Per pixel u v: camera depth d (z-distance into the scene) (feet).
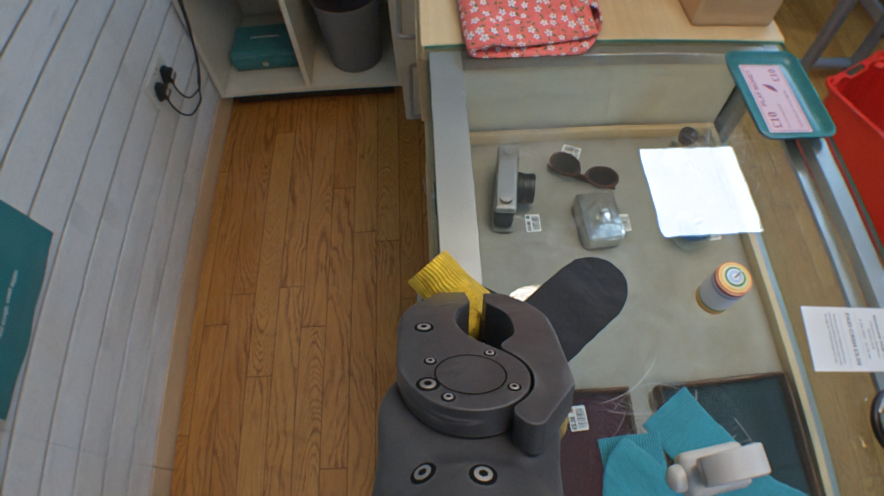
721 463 0.814
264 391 4.783
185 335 4.906
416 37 2.699
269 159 5.976
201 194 5.415
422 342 0.653
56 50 3.184
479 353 0.631
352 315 5.112
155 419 4.284
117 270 3.899
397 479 0.504
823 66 6.364
